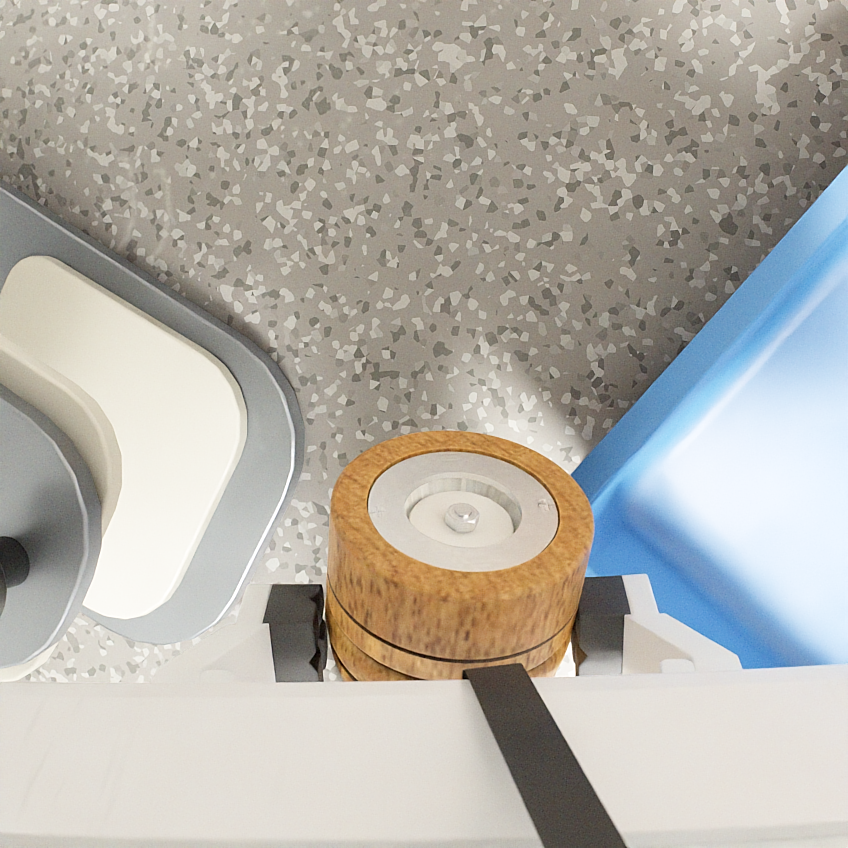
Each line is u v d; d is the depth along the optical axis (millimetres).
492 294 292
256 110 301
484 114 286
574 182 283
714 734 168
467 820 155
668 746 166
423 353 299
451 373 298
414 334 299
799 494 276
